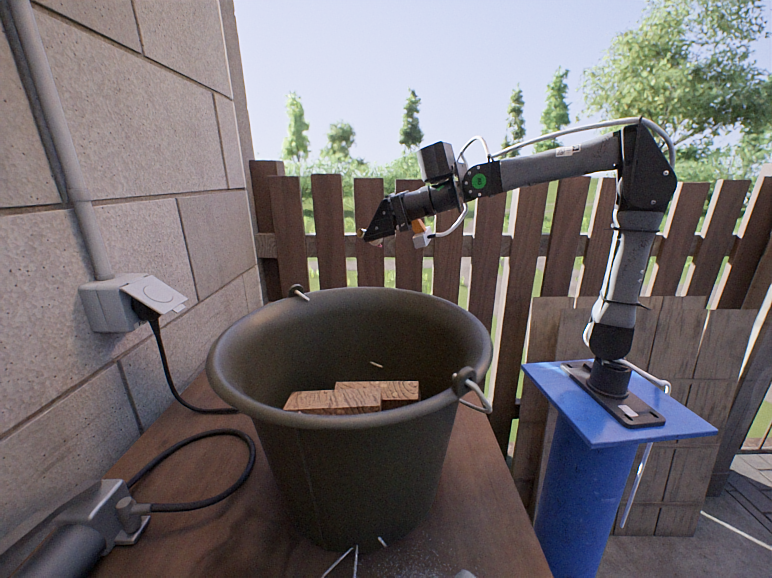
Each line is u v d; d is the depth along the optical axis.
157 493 0.443
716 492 1.376
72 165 0.444
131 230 0.572
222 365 0.325
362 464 0.299
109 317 0.488
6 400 0.383
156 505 0.378
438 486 0.455
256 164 1.062
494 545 0.383
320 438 0.282
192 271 0.755
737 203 1.088
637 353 1.051
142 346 0.598
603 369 0.586
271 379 0.447
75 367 0.468
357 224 1.078
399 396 0.476
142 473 0.454
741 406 1.230
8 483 0.386
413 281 1.151
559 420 0.658
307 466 0.306
